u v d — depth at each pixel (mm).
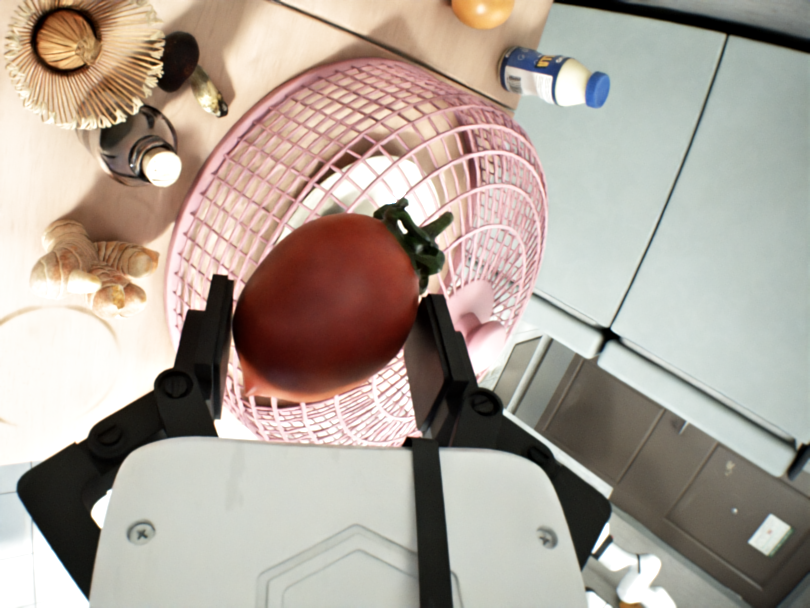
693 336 633
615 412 2731
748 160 578
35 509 100
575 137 783
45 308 295
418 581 83
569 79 407
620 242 724
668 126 666
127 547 81
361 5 341
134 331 345
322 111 304
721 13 606
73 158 269
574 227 784
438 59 411
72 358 322
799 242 526
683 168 650
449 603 76
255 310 152
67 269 228
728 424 583
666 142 669
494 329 328
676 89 654
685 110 645
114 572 77
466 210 532
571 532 113
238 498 91
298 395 155
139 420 123
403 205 177
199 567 79
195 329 151
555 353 3060
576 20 774
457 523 92
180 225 323
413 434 408
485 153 307
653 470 2517
